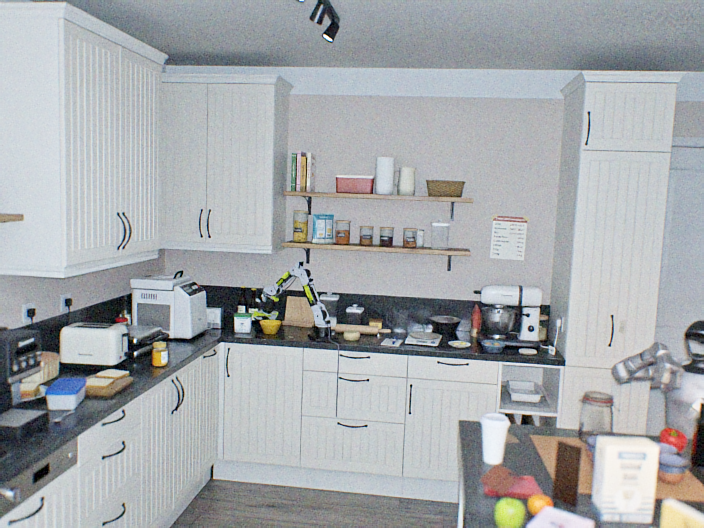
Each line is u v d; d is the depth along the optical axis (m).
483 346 3.645
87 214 2.737
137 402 2.790
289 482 3.918
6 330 2.243
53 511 2.203
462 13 2.828
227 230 3.967
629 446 1.723
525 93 4.005
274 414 3.811
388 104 4.125
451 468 3.699
